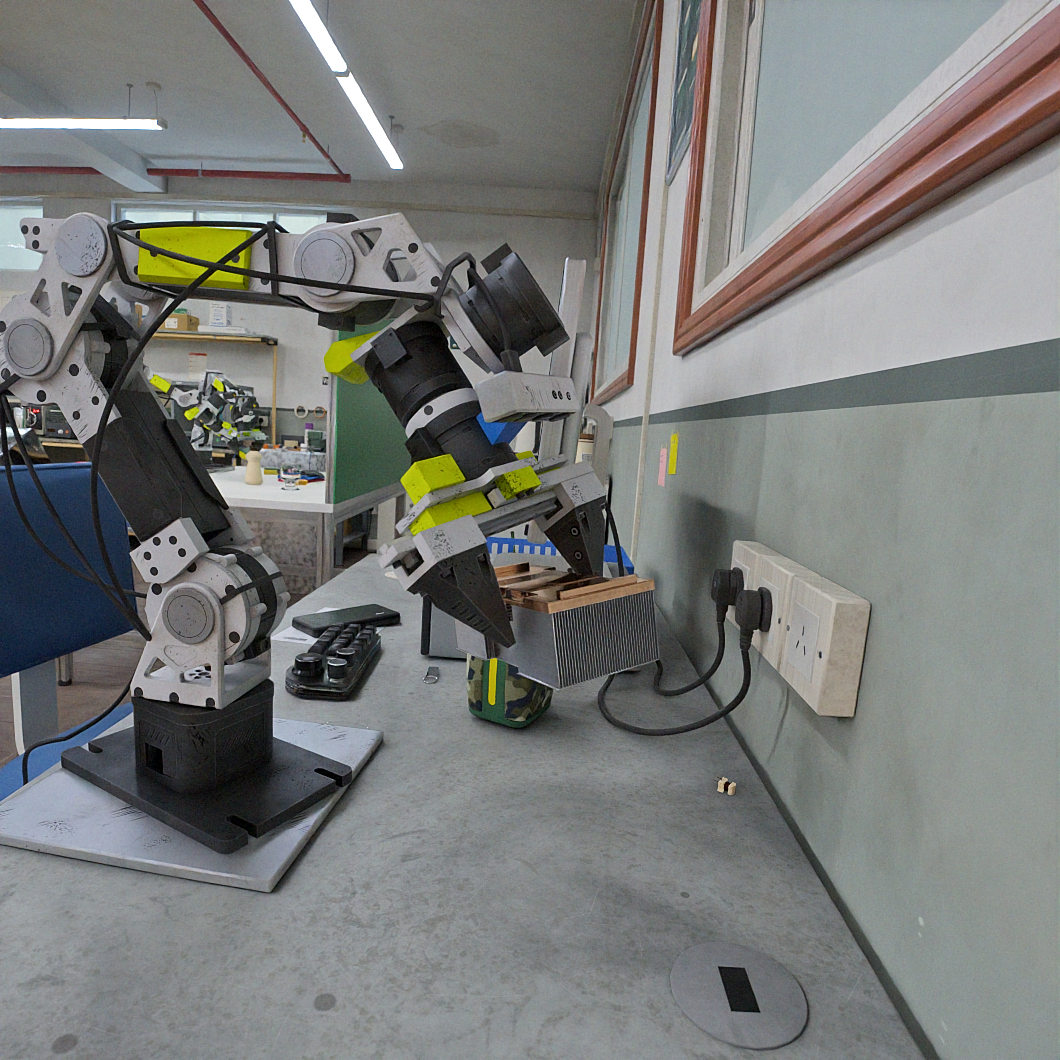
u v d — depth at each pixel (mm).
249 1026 326
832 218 538
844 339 542
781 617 564
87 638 1280
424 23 3033
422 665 859
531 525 740
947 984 343
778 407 695
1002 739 321
